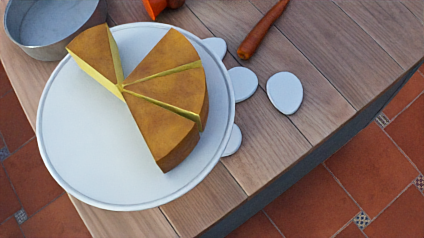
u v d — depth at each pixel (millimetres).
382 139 1534
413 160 1492
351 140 1540
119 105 520
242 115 613
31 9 722
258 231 1424
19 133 1627
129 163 488
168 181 477
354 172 1489
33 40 691
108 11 708
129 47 555
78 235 1447
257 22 679
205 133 498
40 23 705
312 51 651
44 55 648
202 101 448
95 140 502
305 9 686
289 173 974
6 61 680
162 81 460
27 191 1524
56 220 1472
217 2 701
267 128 603
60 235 1449
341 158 1514
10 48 692
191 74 462
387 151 1513
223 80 526
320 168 1503
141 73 468
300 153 585
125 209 463
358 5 686
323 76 633
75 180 482
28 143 1606
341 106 610
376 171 1485
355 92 618
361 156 1512
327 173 1494
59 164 492
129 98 456
